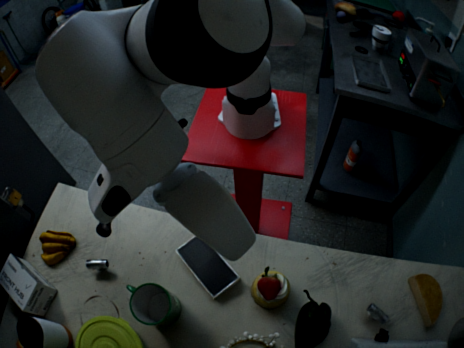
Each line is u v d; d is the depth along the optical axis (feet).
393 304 1.529
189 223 0.786
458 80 2.473
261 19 0.537
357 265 1.735
